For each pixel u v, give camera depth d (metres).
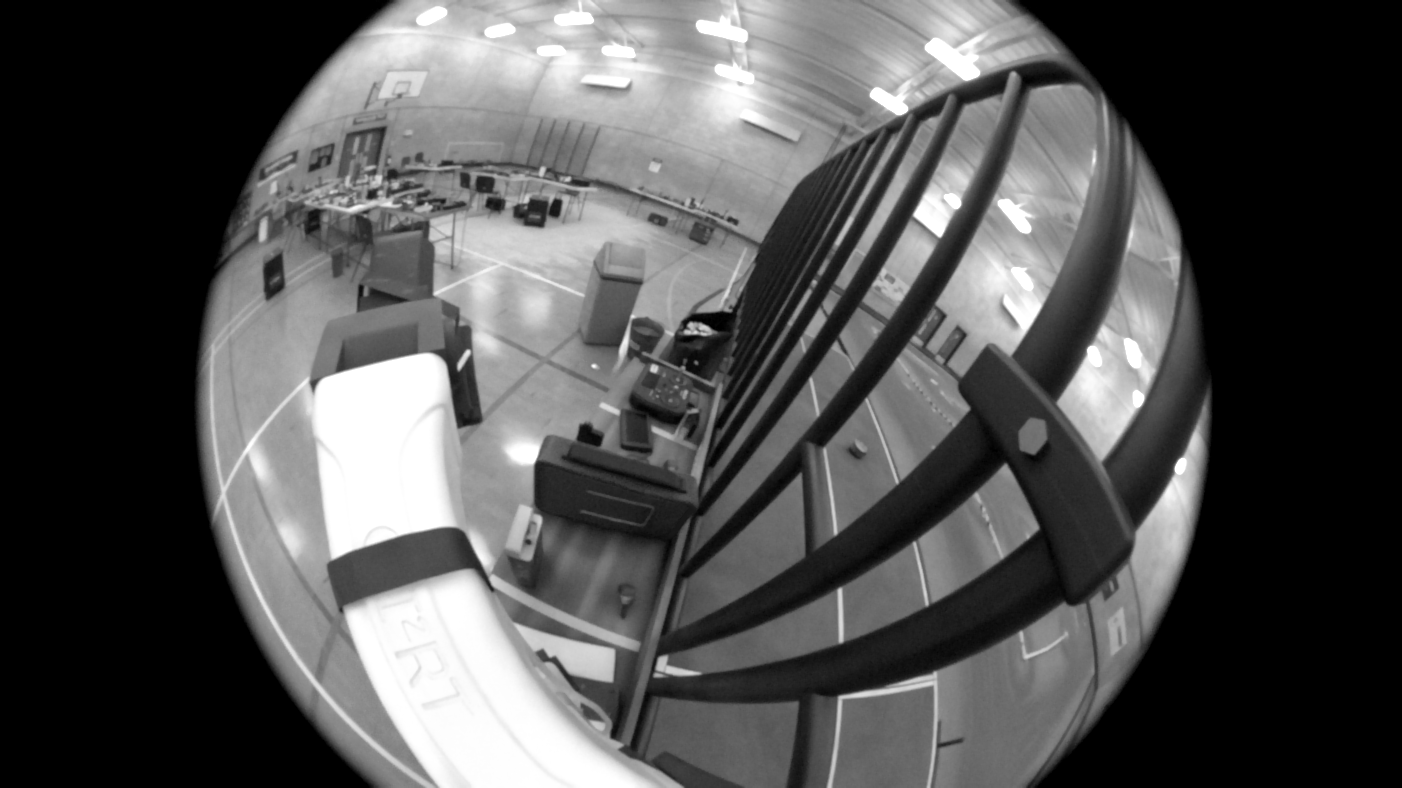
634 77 8.228
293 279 1.073
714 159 10.287
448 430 0.092
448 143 6.539
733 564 0.758
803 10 2.763
